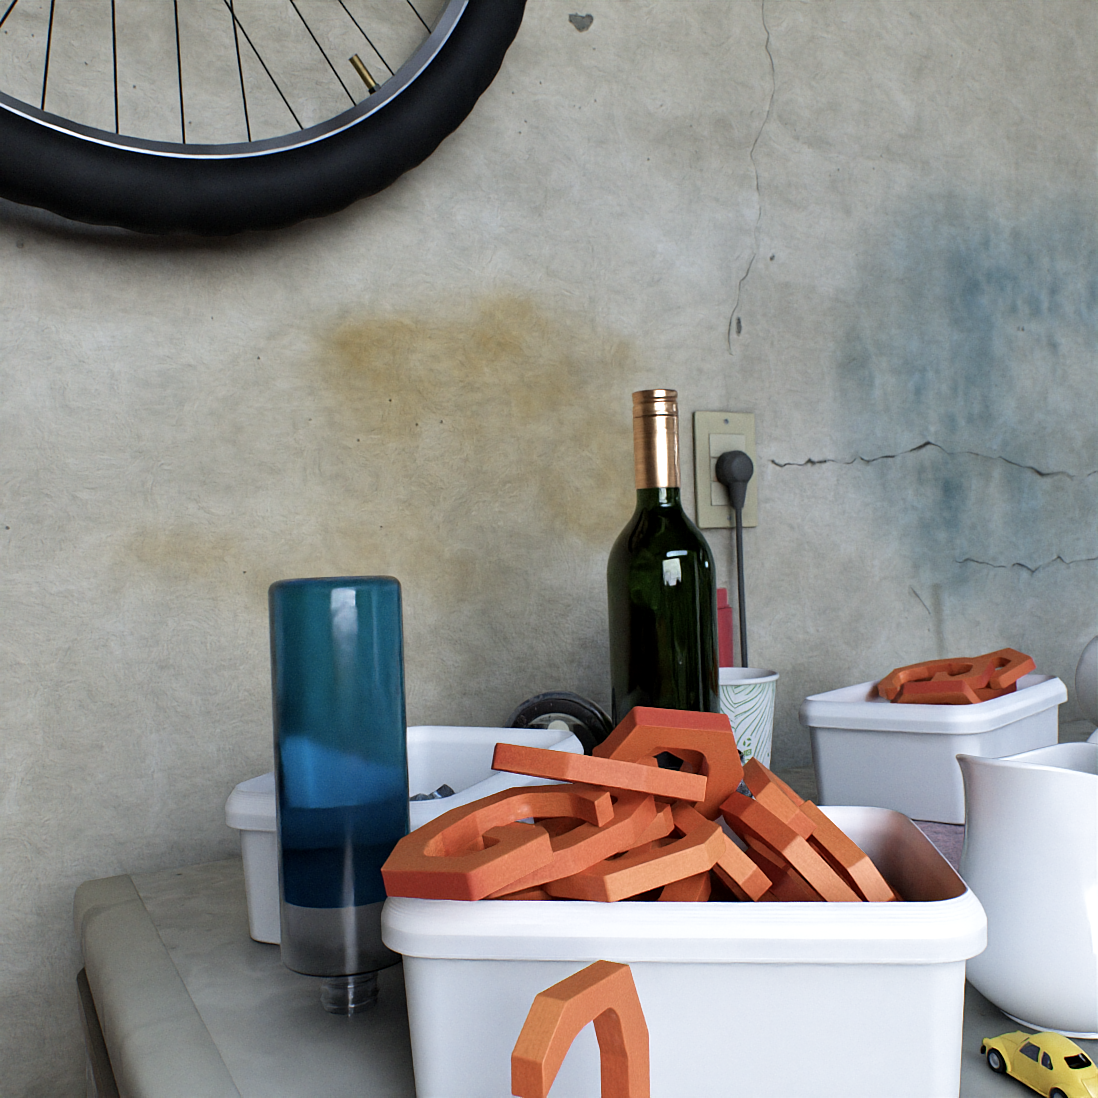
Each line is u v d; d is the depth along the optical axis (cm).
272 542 89.1
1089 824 43.5
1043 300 134.0
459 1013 39.5
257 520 88.6
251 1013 49.7
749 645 112.2
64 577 81.8
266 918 58.4
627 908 38.3
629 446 105.5
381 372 93.7
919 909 37.4
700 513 108.6
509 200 99.6
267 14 89.2
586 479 103.2
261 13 89.0
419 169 95.4
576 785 42.7
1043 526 133.7
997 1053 42.0
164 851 85.0
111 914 64.1
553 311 101.6
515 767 41.7
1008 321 131.0
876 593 120.6
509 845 37.1
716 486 109.4
